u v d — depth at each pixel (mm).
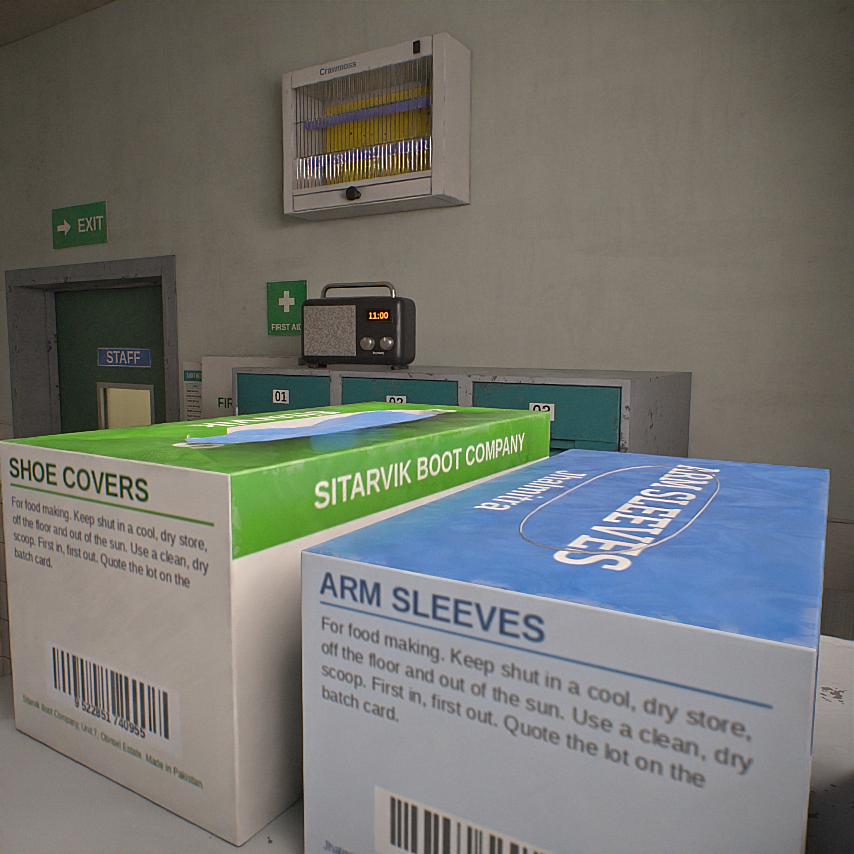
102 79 2461
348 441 283
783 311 1409
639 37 1509
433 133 1641
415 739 188
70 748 270
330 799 205
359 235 1939
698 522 237
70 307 2940
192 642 227
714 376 1487
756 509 257
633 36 1515
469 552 201
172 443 273
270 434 337
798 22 1354
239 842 224
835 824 237
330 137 1804
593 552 200
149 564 235
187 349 2348
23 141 2744
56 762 269
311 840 210
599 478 316
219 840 227
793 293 1397
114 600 247
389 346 1485
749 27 1398
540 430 410
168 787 240
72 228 2615
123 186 2450
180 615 229
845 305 1352
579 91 1587
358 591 193
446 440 318
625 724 159
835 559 1395
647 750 157
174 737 236
